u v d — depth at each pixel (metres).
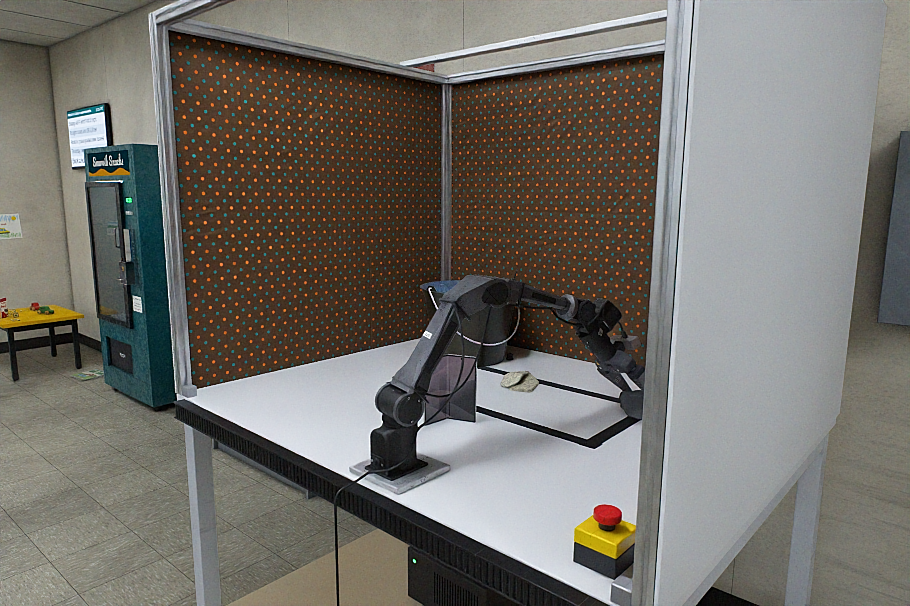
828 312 1.304
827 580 1.913
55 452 3.458
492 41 2.469
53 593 2.244
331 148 1.922
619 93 1.824
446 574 1.748
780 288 1.010
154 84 1.516
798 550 1.589
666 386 0.727
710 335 0.794
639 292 1.858
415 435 1.167
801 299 1.121
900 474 1.755
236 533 2.651
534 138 2.039
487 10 2.466
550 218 2.035
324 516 2.798
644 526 0.770
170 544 2.563
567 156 1.965
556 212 2.017
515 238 2.139
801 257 1.086
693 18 0.658
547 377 1.828
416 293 2.273
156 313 3.992
